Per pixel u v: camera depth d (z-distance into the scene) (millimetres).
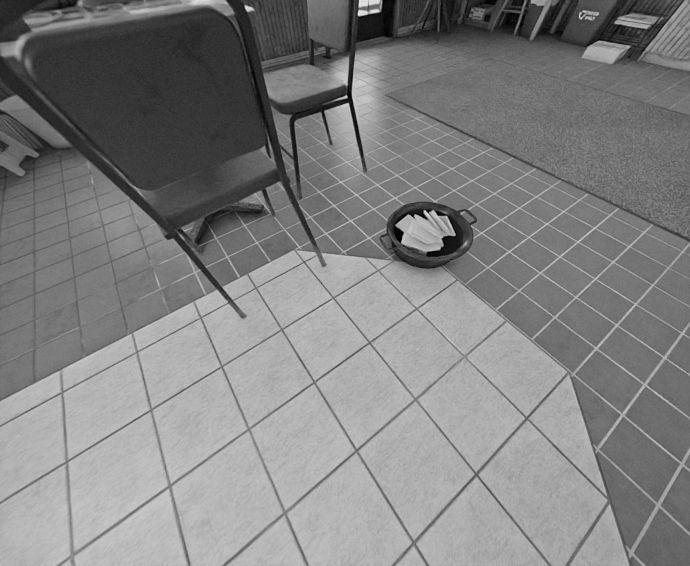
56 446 723
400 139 1634
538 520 608
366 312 936
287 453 698
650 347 836
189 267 1080
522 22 3027
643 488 636
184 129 459
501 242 1111
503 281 996
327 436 718
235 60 430
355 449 700
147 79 378
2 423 761
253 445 711
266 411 759
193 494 654
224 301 980
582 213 1200
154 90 393
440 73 2258
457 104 1878
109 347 887
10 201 1376
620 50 2226
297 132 1721
